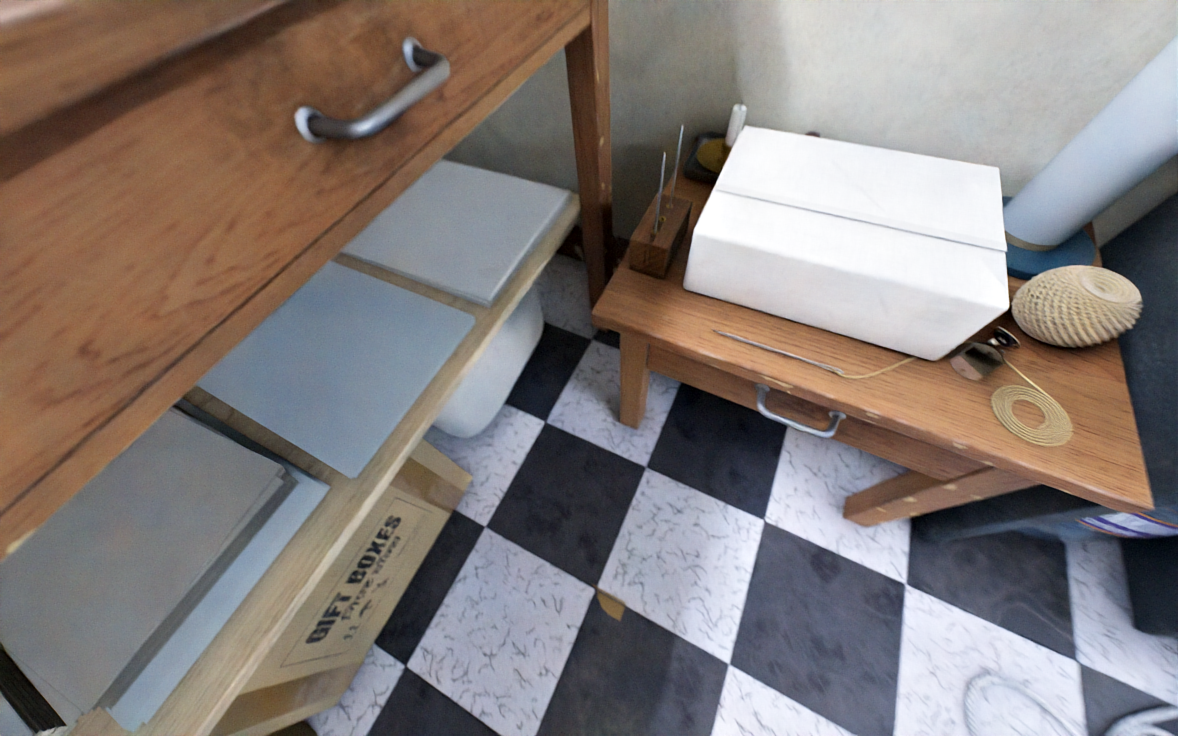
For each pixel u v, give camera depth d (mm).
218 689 370
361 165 264
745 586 694
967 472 470
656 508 770
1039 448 380
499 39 335
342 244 273
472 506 793
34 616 368
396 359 538
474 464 838
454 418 741
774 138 497
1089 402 401
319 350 555
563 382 929
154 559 388
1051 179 444
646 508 771
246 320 235
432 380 532
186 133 183
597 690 632
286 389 523
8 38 119
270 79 204
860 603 671
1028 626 641
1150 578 634
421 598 715
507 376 850
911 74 515
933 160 454
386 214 700
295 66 212
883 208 418
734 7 540
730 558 718
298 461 483
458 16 291
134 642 352
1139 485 358
